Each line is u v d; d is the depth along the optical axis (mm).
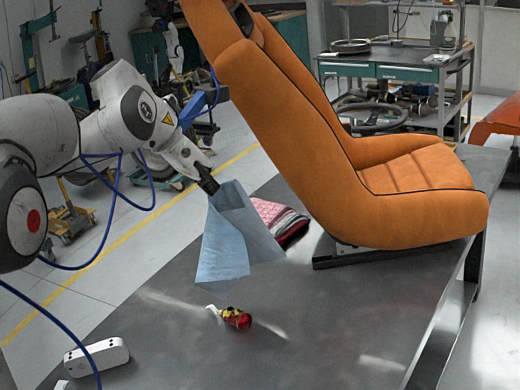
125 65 694
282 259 1415
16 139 395
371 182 1511
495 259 2753
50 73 4442
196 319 1202
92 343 1117
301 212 1636
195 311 1226
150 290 1292
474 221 1344
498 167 1941
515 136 3345
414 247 1374
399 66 2906
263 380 1049
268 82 966
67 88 4208
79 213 2894
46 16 3833
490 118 3133
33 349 2093
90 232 2986
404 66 2896
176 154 843
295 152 1102
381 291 1303
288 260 1412
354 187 1206
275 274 1357
